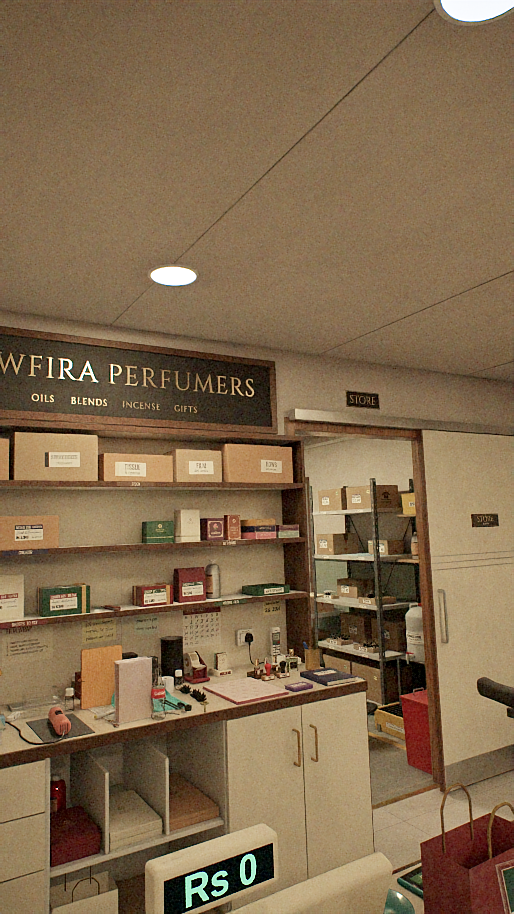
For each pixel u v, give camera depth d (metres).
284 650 3.145
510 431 4.211
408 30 1.213
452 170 1.703
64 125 1.463
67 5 1.130
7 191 1.737
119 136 1.510
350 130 1.516
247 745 2.321
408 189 1.794
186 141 1.538
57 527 2.464
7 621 2.330
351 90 1.373
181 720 2.201
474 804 3.405
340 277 2.419
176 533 2.826
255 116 1.453
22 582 2.415
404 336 3.216
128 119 1.449
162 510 2.899
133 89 1.351
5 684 2.468
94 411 2.791
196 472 2.803
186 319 2.847
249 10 1.154
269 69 1.305
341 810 2.499
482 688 1.368
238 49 1.247
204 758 2.428
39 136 1.501
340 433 3.537
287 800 2.379
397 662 4.862
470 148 1.605
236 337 3.142
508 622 3.980
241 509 3.116
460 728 3.653
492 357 3.691
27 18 1.156
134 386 2.904
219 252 2.165
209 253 2.170
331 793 2.485
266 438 2.999
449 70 1.324
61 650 2.592
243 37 1.217
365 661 5.277
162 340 3.027
